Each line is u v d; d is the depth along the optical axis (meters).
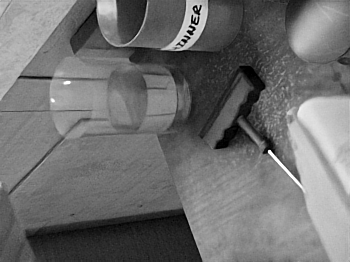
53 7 0.610
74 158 0.996
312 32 0.492
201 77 0.649
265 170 0.591
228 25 0.597
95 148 0.988
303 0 0.498
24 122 0.846
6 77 0.696
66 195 1.139
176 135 0.681
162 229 1.501
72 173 1.051
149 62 0.710
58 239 1.340
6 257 0.129
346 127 0.116
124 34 0.596
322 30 0.485
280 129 0.576
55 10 0.616
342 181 0.101
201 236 0.657
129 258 1.413
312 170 0.113
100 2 0.589
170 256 1.477
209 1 0.578
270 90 0.583
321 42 0.486
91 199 1.204
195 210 0.662
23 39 0.642
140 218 1.463
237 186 0.617
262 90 0.586
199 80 0.652
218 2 0.584
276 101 0.578
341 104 0.123
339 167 0.104
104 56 0.715
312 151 0.113
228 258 0.629
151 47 0.584
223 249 0.634
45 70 0.744
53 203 1.155
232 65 0.617
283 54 0.571
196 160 0.659
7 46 0.644
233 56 0.616
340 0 0.473
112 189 1.192
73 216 1.263
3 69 0.680
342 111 0.121
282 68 0.572
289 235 0.572
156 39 0.564
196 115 0.657
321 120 0.119
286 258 0.576
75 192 1.140
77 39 0.688
